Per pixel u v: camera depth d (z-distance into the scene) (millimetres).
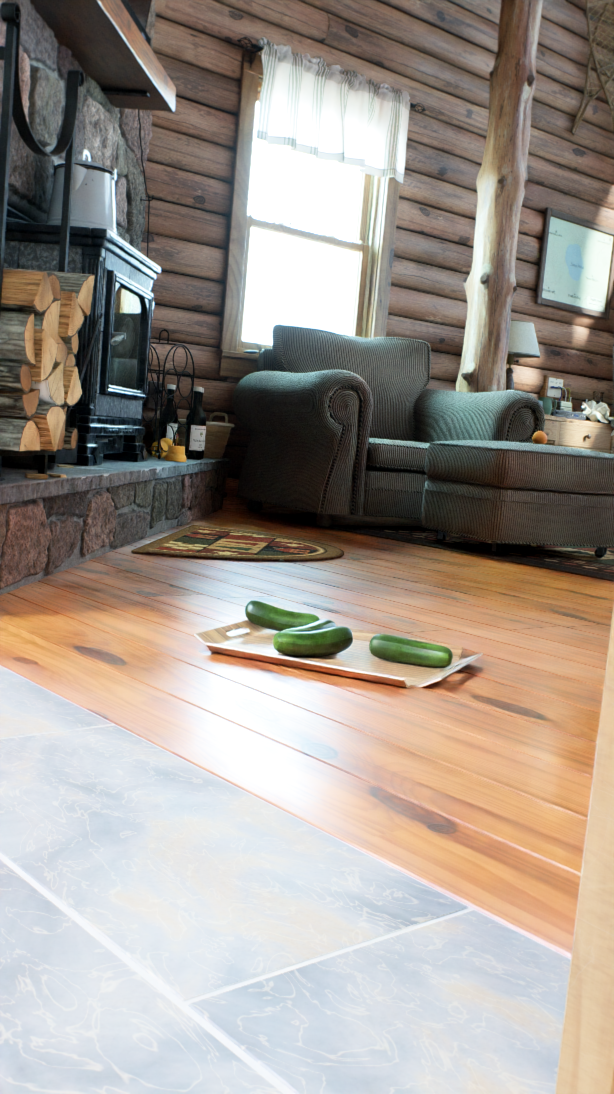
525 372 6562
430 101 5744
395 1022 745
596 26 6474
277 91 5018
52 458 2762
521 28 5322
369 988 788
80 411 3204
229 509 5120
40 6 3229
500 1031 746
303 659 1884
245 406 4967
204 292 5007
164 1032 708
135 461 3777
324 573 3094
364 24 5416
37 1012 719
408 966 826
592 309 6848
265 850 1028
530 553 4167
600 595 3147
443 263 5992
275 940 849
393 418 5235
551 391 6701
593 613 2774
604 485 4066
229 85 4937
